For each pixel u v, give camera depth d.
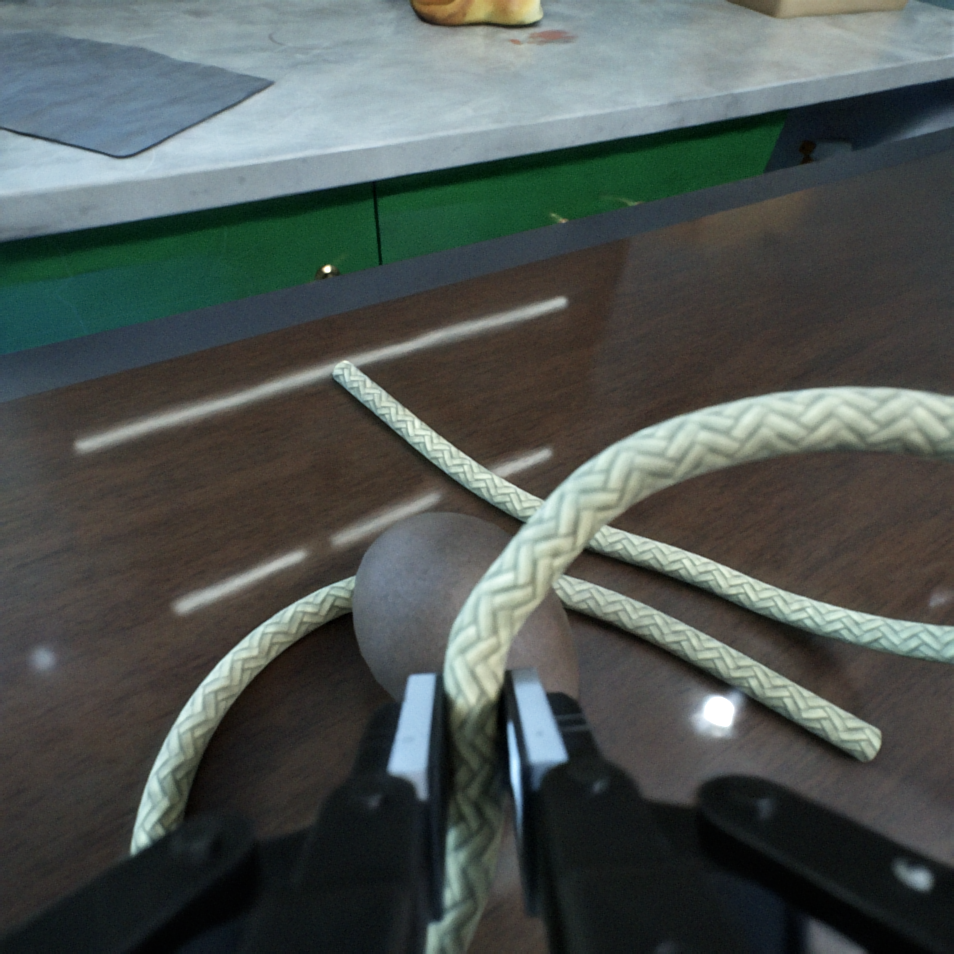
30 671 0.185
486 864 0.103
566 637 0.159
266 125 0.382
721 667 0.192
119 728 0.176
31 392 0.268
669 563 0.217
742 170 0.616
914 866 0.055
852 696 0.198
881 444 0.100
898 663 0.207
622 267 0.376
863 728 0.180
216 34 0.503
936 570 0.235
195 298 0.407
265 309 0.322
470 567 0.152
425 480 0.247
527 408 0.281
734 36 0.630
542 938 0.150
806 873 0.056
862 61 0.593
